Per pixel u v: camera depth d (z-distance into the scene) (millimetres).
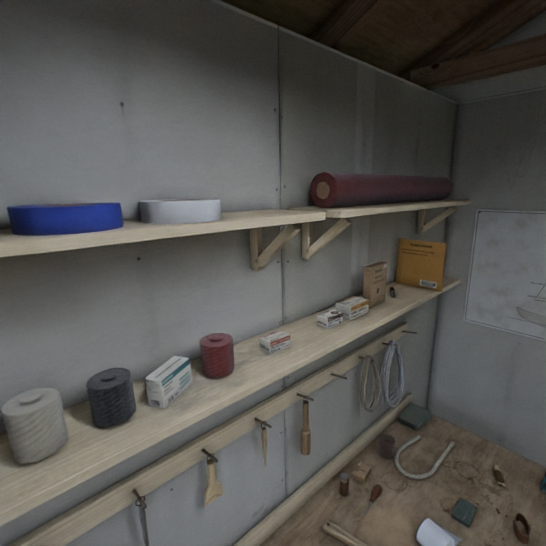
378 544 1125
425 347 1907
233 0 918
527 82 1460
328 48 989
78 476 505
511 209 1586
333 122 1058
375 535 1154
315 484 1306
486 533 1158
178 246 769
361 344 1407
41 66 547
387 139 1285
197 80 732
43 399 532
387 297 1298
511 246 1611
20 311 583
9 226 553
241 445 1018
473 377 1856
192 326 830
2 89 520
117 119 637
